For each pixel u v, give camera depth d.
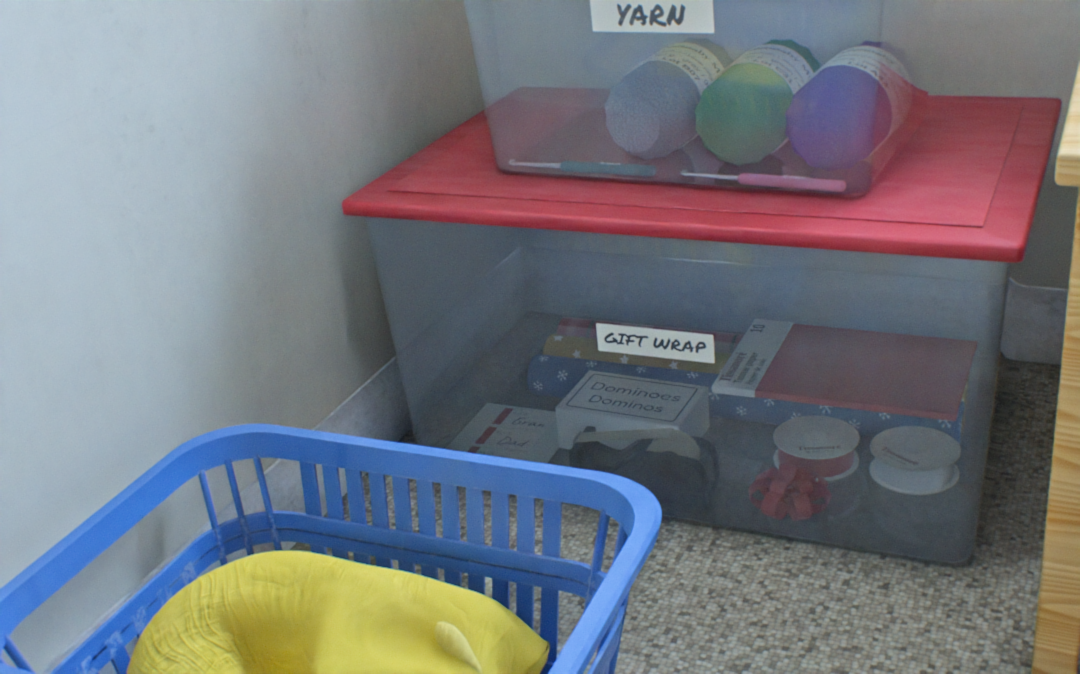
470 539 0.992
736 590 1.115
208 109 1.074
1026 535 1.147
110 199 0.980
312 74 1.206
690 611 1.095
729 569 1.143
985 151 1.134
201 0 1.052
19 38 0.884
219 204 1.100
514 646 0.928
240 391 1.154
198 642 0.899
